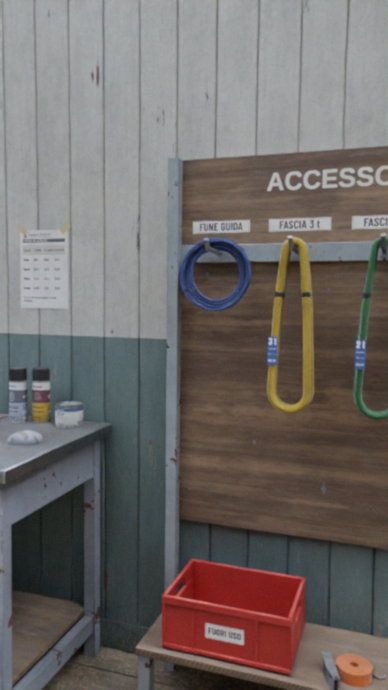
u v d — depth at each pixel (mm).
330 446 1988
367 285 1811
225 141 2052
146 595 2283
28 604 2315
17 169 2328
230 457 2106
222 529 2162
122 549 2302
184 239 2101
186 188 2085
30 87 2282
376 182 1880
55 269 2305
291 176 1964
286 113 1978
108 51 2167
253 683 2147
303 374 1880
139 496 2262
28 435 1928
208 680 2160
